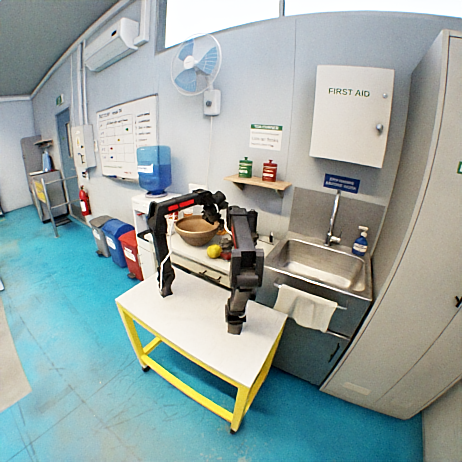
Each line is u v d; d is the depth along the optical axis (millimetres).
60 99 2556
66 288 1855
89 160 2362
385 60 691
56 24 1444
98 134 2194
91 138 2289
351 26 699
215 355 689
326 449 747
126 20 1234
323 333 909
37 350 1161
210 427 903
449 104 384
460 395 574
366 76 682
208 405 872
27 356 1090
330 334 888
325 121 864
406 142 735
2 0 789
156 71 1444
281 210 1321
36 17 1200
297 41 874
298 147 1119
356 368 877
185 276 1119
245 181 1200
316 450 752
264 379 1094
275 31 905
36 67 2366
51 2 1073
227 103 1247
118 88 1760
